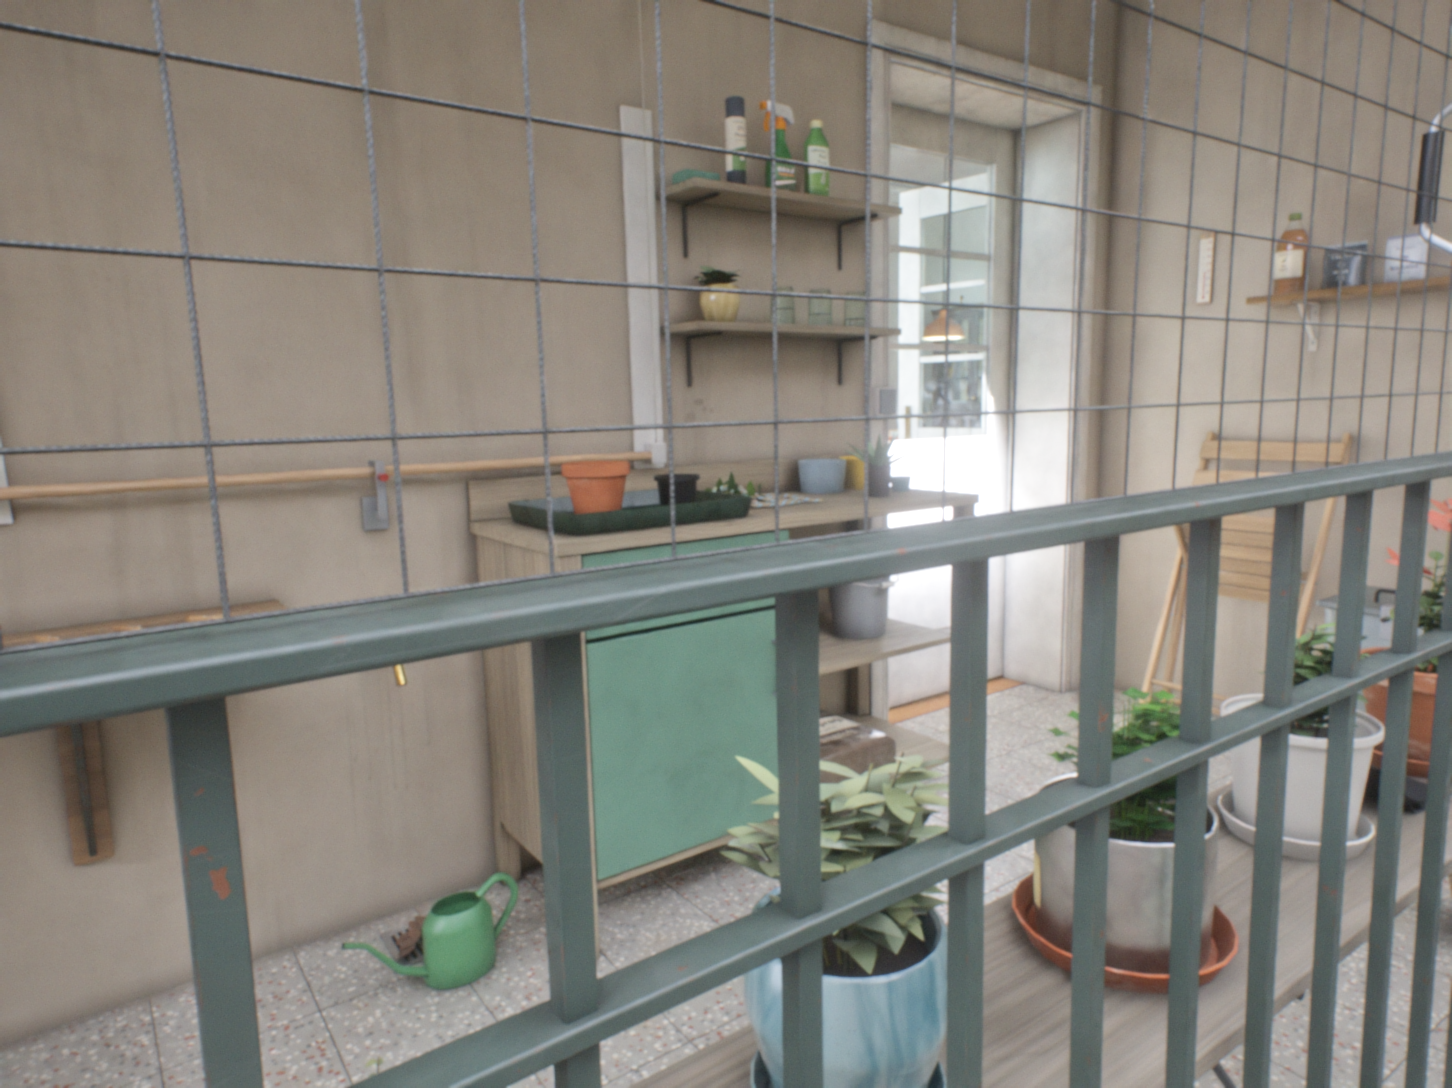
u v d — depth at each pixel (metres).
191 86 1.698
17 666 0.238
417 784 2.081
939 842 0.469
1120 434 3.399
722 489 2.360
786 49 2.449
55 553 1.654
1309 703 0.669
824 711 2.531
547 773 0.328
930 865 0.447
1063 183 3.259
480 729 2.153
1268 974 0.688
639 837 1.914
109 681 0.230
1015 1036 0.725
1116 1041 0.718
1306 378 2.884
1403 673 0.788
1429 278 2.463
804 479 2.514
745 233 2.436
